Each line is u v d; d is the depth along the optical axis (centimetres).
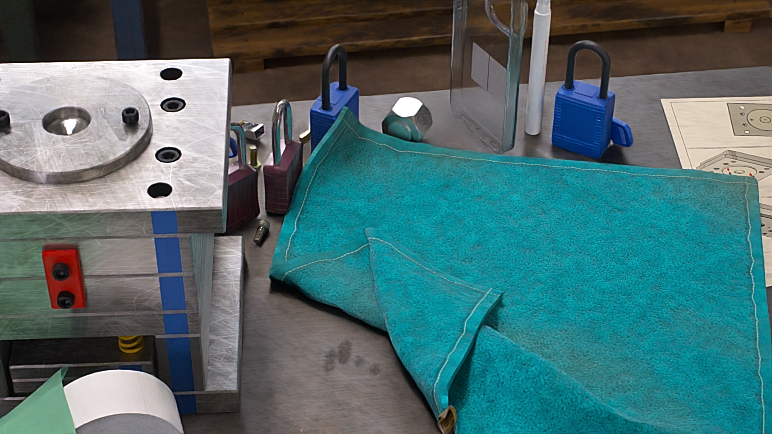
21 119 91.4
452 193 113.6
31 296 90.1
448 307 101.1
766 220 112.2
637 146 119.1
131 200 86.9
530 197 113.4
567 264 107.7
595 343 101.7
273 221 111.8
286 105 108.5
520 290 105.6
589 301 104.8
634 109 122.8
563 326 102.9
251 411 97.5
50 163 88.2
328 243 109.2
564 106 116.2
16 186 87.8
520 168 116.1
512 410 96.4
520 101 123.5
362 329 103.3
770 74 126.7
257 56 264.2
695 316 103.8
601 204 112.8
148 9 281.3
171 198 87.1
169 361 94.1
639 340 101.9
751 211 112.3
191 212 86.6
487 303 102.0
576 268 107.4
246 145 118.8
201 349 93.7
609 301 104.8
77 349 95.1
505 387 97.0
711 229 110.6
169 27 276.8
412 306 101.2
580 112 115.8
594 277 106.7
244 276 107.3
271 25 271.0
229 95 95.3
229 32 267.6
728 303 104.9
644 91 124.7
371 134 116.7
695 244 109.6
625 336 102.2
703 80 126.0
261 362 100.8
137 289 90.2
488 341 98.8
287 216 110.9
